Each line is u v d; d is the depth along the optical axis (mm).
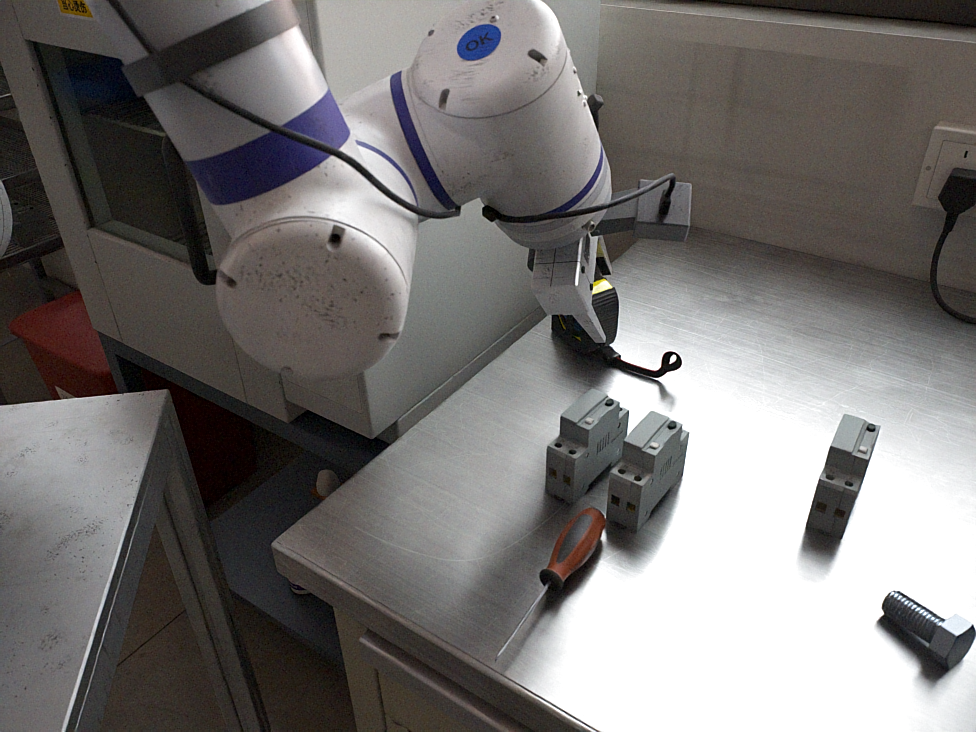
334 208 409
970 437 687
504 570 576
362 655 593
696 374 772
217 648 956
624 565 577
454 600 555
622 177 1104
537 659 514
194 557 860
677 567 575
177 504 817
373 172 467
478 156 524
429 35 536
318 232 395
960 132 818
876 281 917
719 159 1013
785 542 592
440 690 550
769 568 572
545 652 518
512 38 497
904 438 687
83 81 956
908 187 902
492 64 493
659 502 629
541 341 827
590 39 958
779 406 728
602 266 793
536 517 619
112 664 580
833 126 917
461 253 871
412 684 568
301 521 620
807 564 575
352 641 674
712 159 1018
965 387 746
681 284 921
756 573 569
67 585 583
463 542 599
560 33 500
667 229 626
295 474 1519
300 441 938
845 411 720
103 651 566
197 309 920
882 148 898
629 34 1003
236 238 403
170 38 365
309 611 1254
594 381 766
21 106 931
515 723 528
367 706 721
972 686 492
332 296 413
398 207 463
